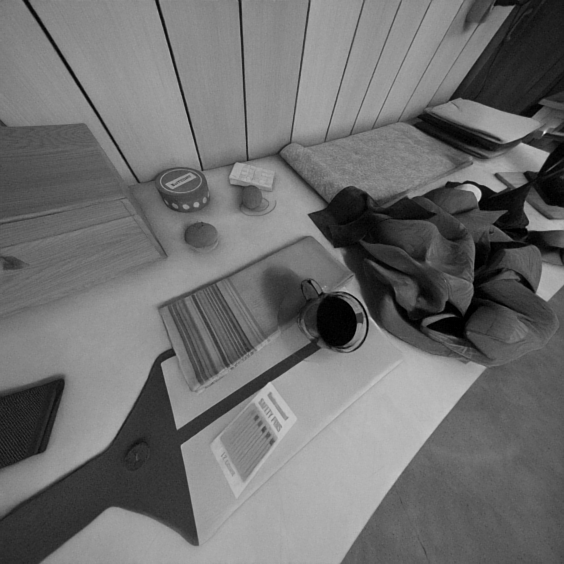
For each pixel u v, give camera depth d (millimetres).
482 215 415
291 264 410
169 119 452
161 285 368
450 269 356
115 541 218
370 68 632
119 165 467
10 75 331
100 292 350
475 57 873
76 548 215
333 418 284
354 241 458
